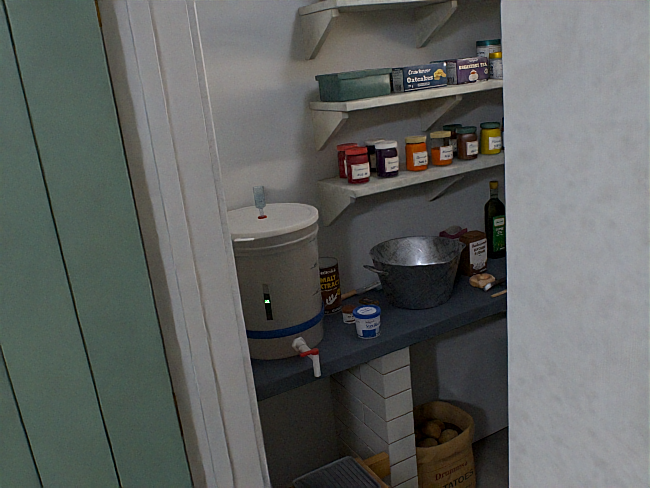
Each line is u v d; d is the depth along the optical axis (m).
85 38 0.878
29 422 0.973
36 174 0.894
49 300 0.943
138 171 0.997
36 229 0.911
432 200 2.219
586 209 0.189
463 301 1.940
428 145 2.158
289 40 1.828
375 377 1.846
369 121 2.021
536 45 0.191
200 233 1.070
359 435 2.046
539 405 0.229
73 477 1.024
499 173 2.348
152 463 1.077
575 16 0.176
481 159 2.019
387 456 1.875
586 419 0.209
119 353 1.007
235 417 1.184
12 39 0.860
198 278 1.086
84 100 0.897
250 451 1.217
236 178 1.842
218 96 1.762
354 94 1.761
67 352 0.972
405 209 2.169
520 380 0.235
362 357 1.710
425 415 2.312
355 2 1.647
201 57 1.013
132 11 0.928
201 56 1.013
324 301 1.937
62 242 0.931
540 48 0.190
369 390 1.900
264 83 1.820
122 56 0.947
